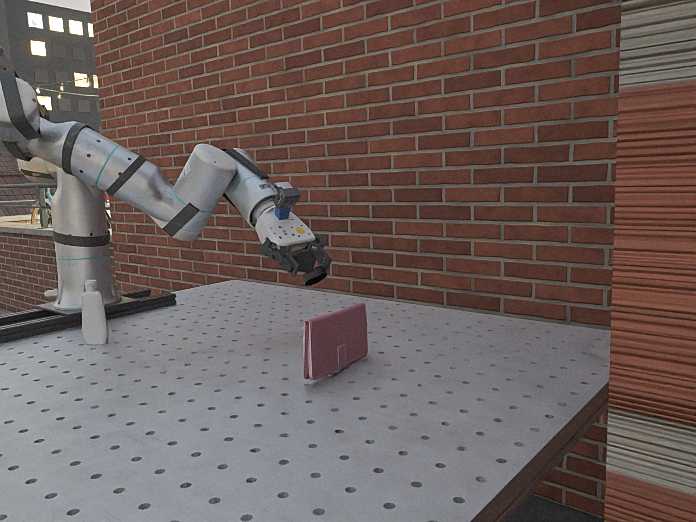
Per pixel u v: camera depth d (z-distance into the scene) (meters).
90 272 1.402
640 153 0.086
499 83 1.852
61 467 0.684
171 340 1.219
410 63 2.053
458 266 2.038
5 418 0.836
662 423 0.089
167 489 0.627
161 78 3.037
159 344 1.192
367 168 2.240
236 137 2.713
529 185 1.833
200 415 0.823
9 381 0.995
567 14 1.690
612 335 0.092
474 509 0.570
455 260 2.043
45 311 1.429
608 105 1.652
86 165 1.188
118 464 0.687
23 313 1.391
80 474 0.666
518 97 1.818
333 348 0.964
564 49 1.709
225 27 2.660
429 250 2.107
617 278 0.090
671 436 0.088
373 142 2.205
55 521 0.574
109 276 1.449
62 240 1.381
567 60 1.708
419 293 2.161
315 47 2.327
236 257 2.833
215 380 0.965
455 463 0.662
